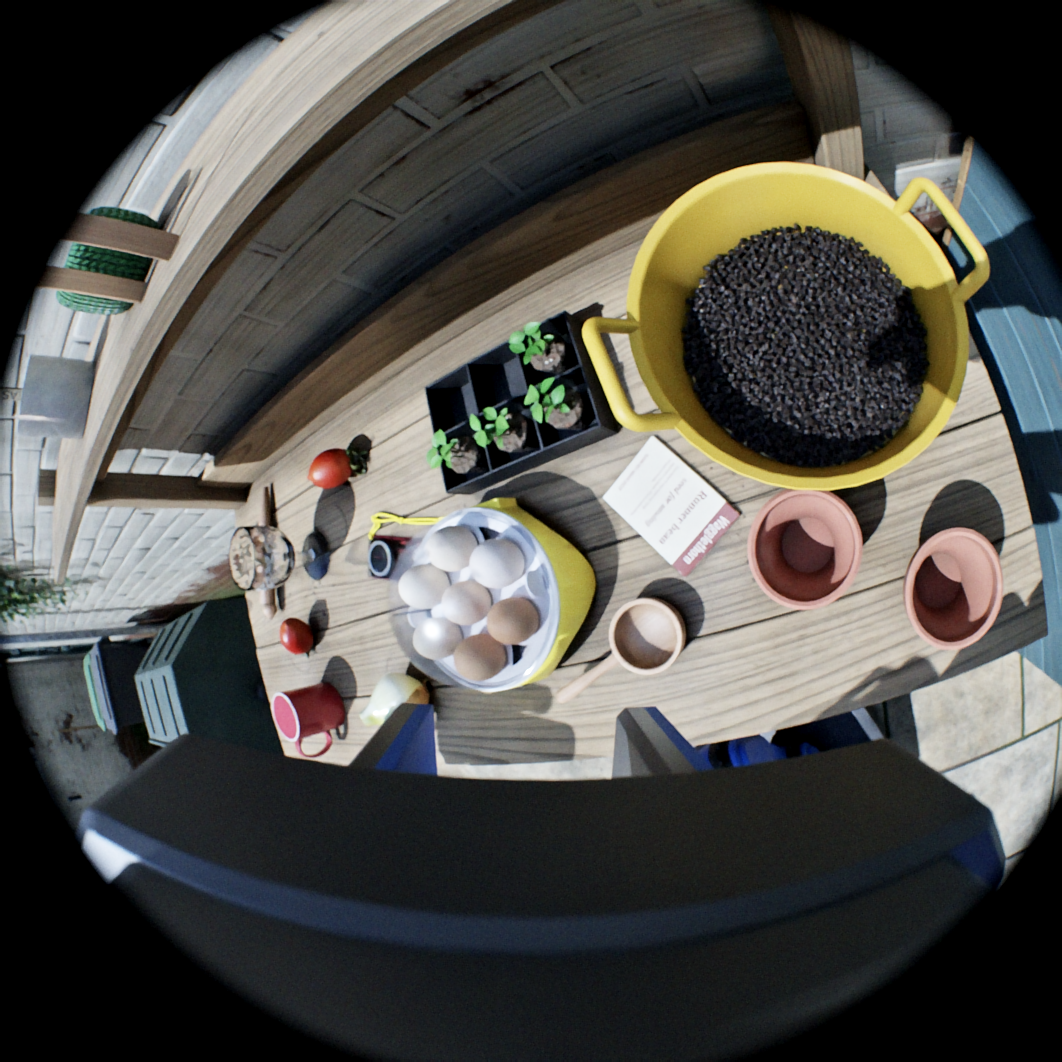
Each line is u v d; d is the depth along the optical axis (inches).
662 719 4.06
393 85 9.75
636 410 21.03
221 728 40.05
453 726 25.68
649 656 20.40
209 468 30.71
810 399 14.67
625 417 13.17
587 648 22.09
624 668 21.24
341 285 21.75
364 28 4.77
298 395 25.90
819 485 12.15
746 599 18.90
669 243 14.58
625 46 11.51
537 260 20.79
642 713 4.25
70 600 55.66
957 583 14.48
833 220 13.20
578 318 22.26
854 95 10.24
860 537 14.01
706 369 16.18
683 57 12.10
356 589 29.17
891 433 13.49
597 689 21.82
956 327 10.06
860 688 16.54
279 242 17.02
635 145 17.11
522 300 23.67
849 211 12.23
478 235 21.26
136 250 6.71
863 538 16.70
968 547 12.80
